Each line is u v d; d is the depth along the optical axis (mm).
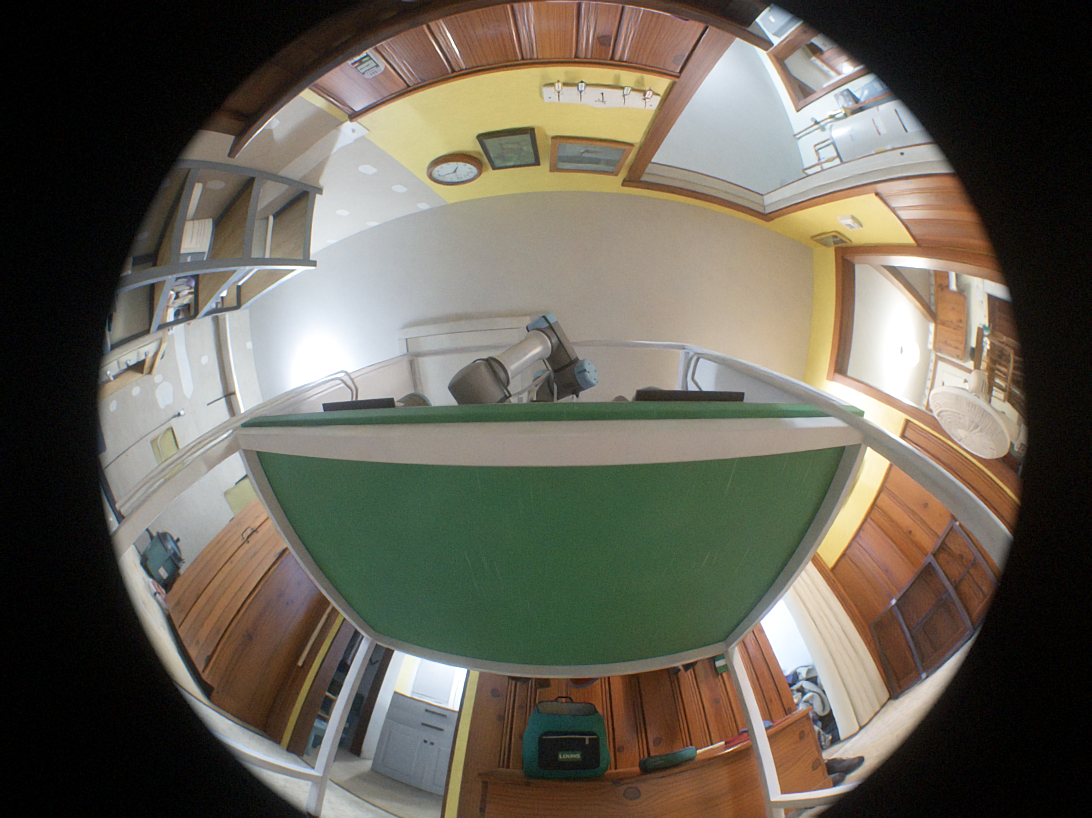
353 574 439
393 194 856
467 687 759
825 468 317
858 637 515
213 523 797
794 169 852
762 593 461
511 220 1205
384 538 373
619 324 1435
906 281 839
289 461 321
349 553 405
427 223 1182
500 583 402
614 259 1292
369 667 1341
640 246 1256
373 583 443
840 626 677
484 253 1278
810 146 618
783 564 417
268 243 419
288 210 508
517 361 446
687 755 305
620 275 1327
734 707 538
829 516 321
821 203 551
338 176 515
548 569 382
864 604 621
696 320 1407
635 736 535
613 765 418
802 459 308
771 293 1297
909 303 1024
